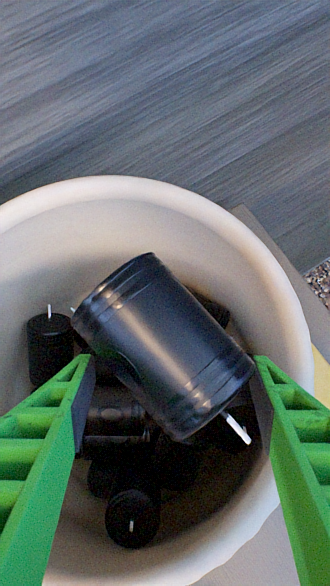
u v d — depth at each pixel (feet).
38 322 1.108
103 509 1.150
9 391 1.176
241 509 0.566
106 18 0.742
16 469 0.344
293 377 0.614
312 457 0.332
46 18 0.688
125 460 1.112
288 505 0.338
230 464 1.164
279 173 1.698
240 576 1.197
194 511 1.118
